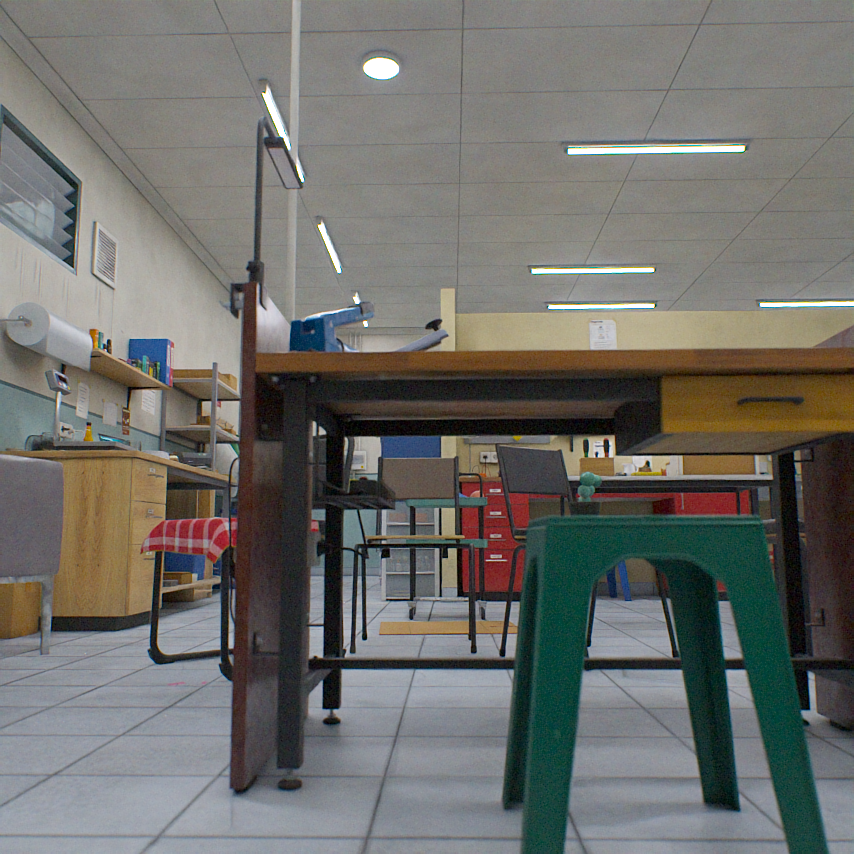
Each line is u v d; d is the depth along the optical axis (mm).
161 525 2766
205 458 5423
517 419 1946
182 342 6789
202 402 7326
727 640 3376
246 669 1362
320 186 5954
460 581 6142
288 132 5152
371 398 1464
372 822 1212
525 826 965
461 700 2131
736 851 1095
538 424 1943
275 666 1581
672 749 1627
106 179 5304
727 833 1162
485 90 4689
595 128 5126
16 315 4024
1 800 1320
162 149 5383
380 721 1887
